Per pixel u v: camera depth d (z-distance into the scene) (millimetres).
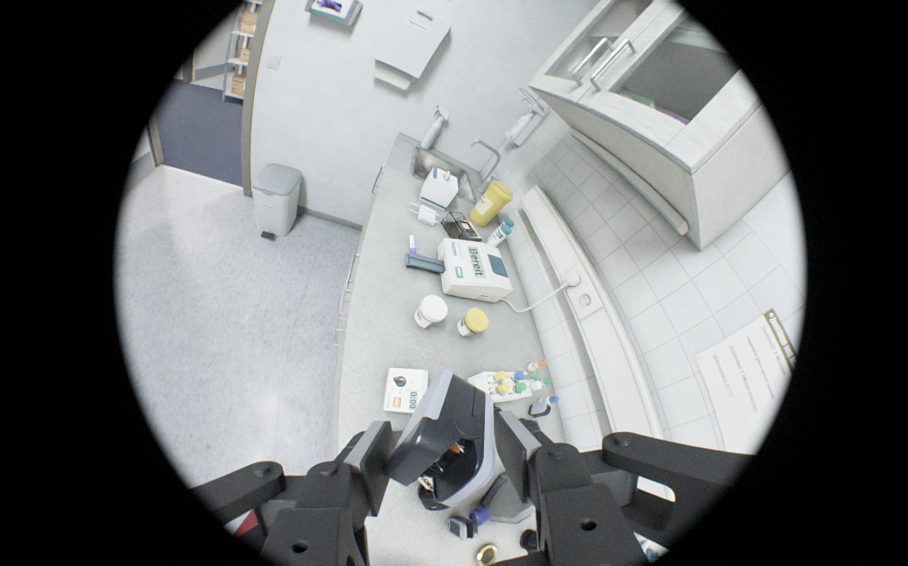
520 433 61
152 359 403
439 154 1249
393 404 331
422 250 650
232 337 765
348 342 378
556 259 680
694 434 242
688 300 351
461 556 207
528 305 798
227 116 1398
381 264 534
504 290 625
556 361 633
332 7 479
